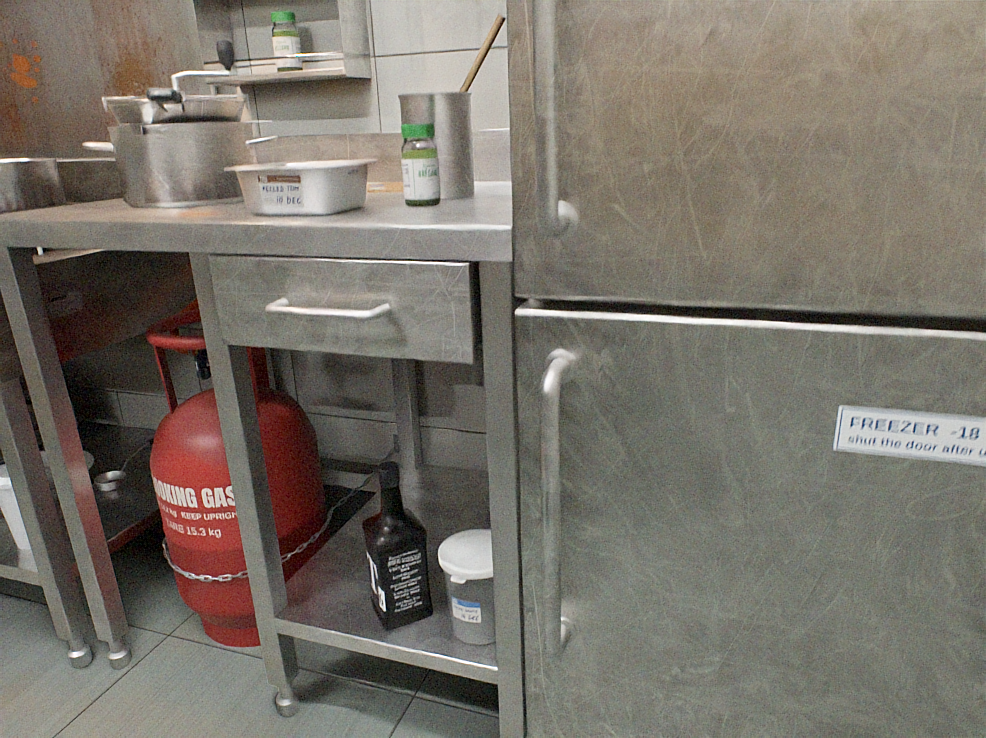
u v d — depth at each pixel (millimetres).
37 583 1315
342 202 957
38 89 1716
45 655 1412
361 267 869
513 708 1050
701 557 761
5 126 1789
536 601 854
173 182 1094
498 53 1336
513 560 960
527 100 663
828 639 744
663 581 787
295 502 1350
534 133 671
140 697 1298
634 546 784
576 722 897
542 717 913
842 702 763
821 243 621
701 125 621
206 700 1285
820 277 630
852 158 591
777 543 727
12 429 1196
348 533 1395
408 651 1083
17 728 1239
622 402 732
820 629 743
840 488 687
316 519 1417
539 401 704
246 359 1042
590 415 749
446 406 1635
